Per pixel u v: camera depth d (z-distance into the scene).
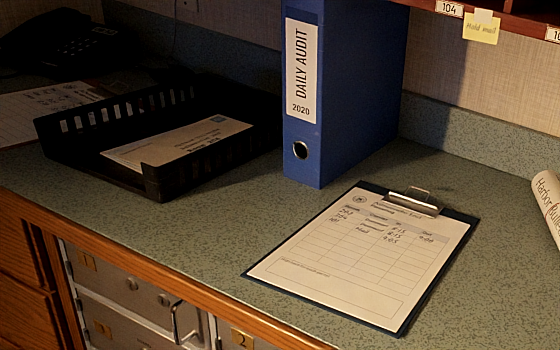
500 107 1.048
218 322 0.749
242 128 1.041
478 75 1.039
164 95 1.038
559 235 0.827
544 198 0.917
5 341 1.043
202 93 1.123
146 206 0.787
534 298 0.745
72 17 1.219
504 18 0.706
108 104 0.934
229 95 1.104
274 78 1.221
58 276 0.881
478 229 0.877
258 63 1.222
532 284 0.772
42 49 1.157
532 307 0.728
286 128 0.878
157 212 0.779
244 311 0.639
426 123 1.105
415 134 1.127
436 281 0.738
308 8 0.767
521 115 1.037
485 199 0.968
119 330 0.879
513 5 0.703
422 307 0.693
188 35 1.274
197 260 0.702
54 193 0.779
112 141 0.928
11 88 1.052
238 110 1.110
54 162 0.849
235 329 0.738
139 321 0.840
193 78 1.090
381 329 0.643
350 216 0.842
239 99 1.098
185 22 1.280
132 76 1.200
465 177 1.031
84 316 0.910
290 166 0.909
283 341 0.629
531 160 1.042
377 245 0.787
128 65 1.173
